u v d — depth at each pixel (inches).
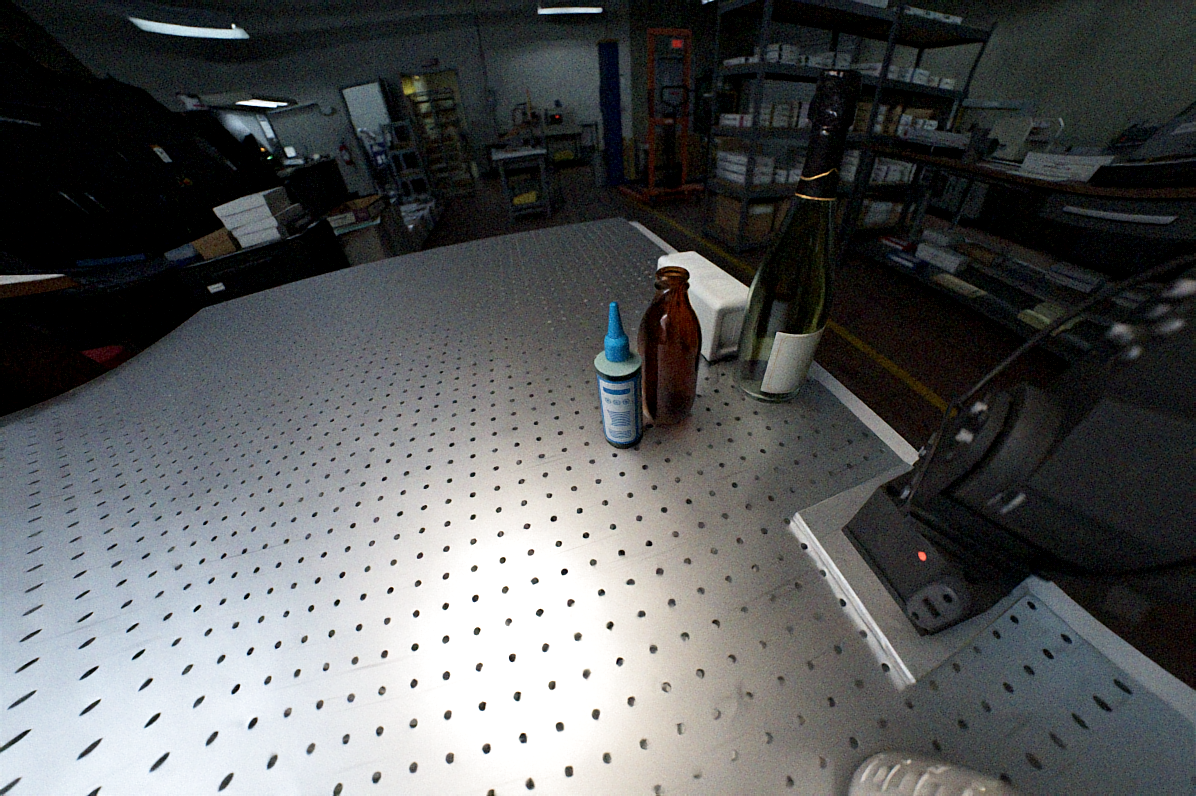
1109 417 3.82
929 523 7.66
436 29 210.64
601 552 11.08
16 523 11.95
